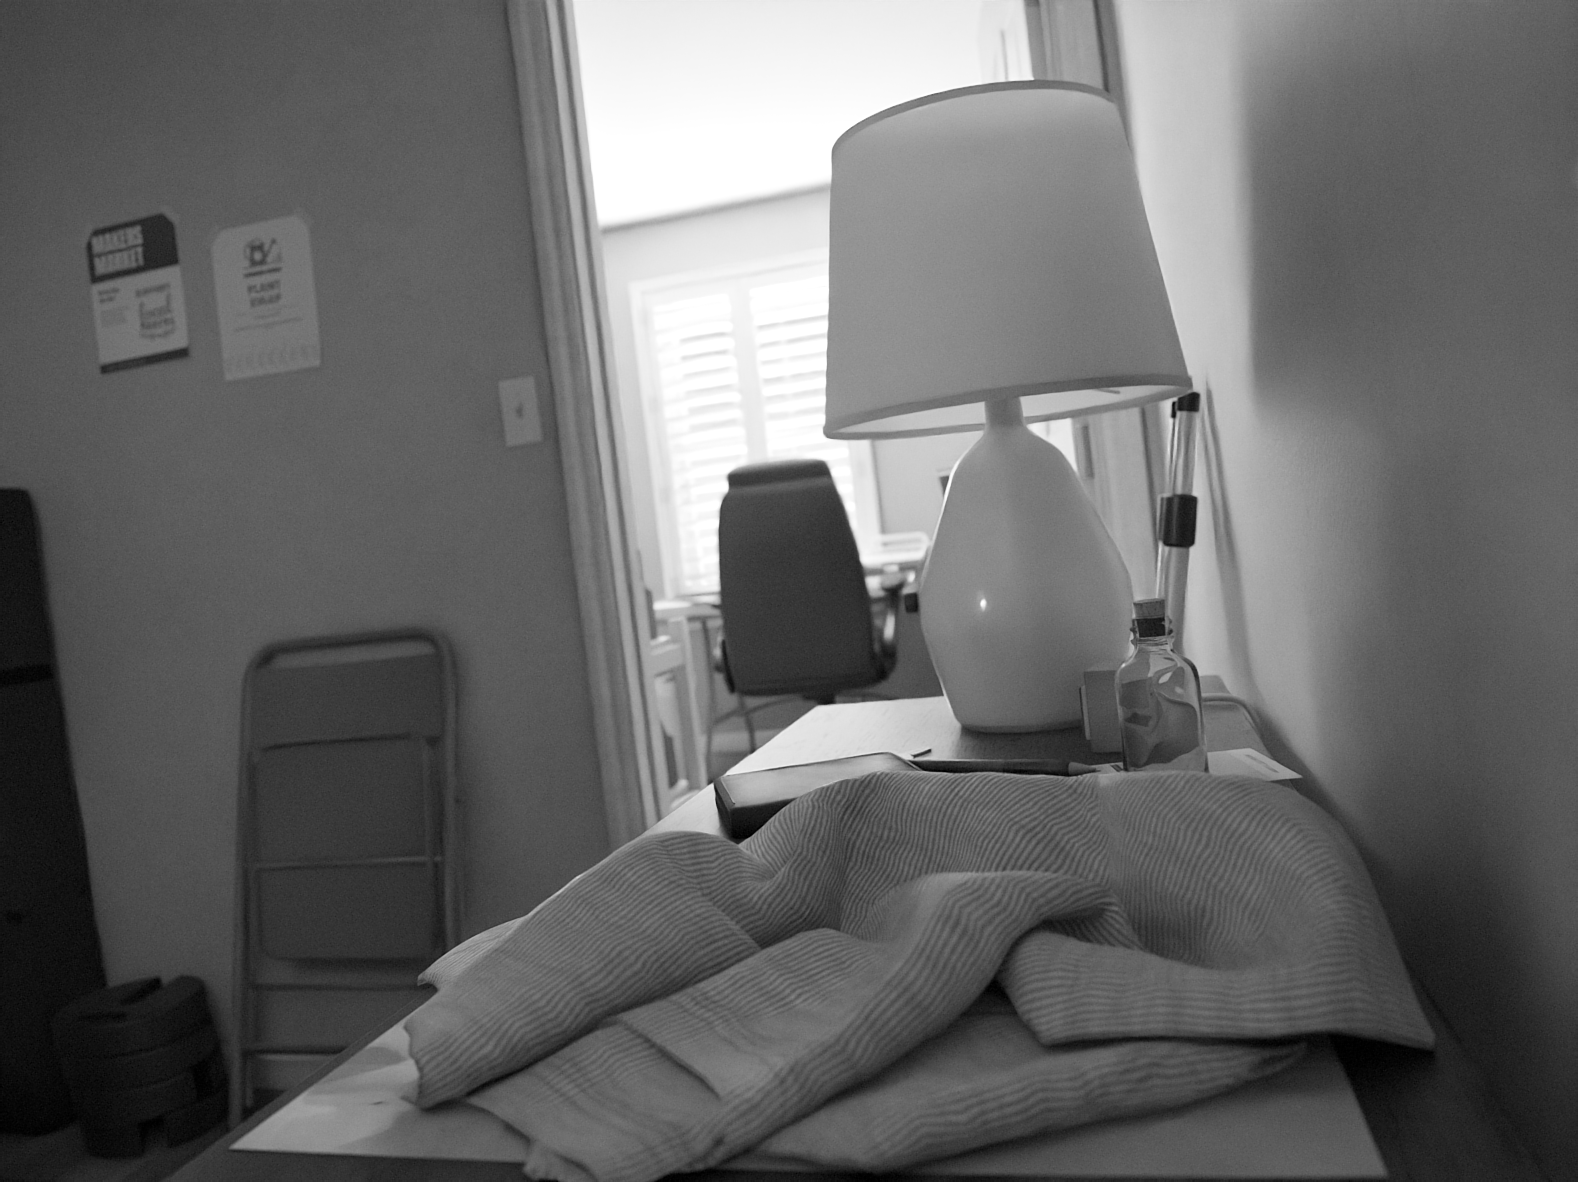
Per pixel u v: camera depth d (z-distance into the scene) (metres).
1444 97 0.304
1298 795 0.353
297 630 2.196
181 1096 2.068
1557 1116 0.296
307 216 2.130
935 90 4.114
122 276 2.241
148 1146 2.071
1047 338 0.723
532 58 1.992
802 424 5.252
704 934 0.379
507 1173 0.295
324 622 2.181
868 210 0.774
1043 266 0.728
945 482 4.545
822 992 0.352
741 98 3.981
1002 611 0.784
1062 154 0.740
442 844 2.020
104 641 2.311
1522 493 0.281
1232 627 1.019
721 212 5.274
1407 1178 0.247
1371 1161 0.255
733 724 5.429
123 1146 2.024
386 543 2.136
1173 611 1.056
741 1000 0.348
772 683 3.939
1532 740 0.292
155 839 2.314
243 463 2.201
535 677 2.081
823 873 0.419
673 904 0.387
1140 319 0.748
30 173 2.281
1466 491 0.325
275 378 2.171
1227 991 0.294
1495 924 0.337
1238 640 0.980
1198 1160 0.264
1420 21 0.316
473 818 2.131
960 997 0.329
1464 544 0.332
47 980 2.173
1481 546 0.317
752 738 5.225
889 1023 0.313
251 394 2.186
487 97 2.027
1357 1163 0.255
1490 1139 0.257
